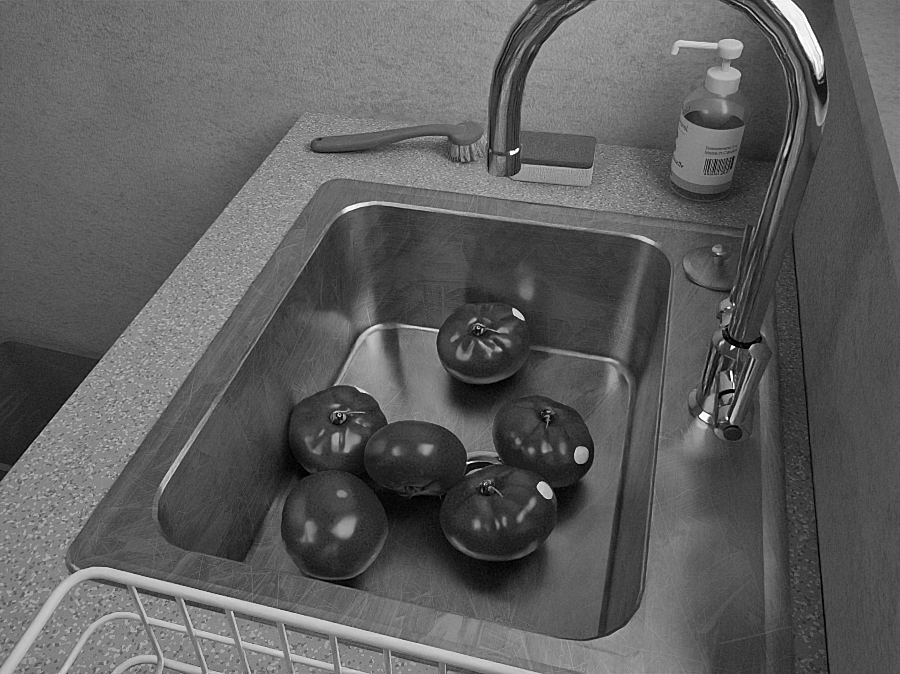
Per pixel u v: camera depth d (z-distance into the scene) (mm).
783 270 809
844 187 673
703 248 824
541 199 913
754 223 634
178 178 1246
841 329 613
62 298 1519
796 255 822
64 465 646
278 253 842
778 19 451
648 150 987
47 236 1414
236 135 1162
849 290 608
